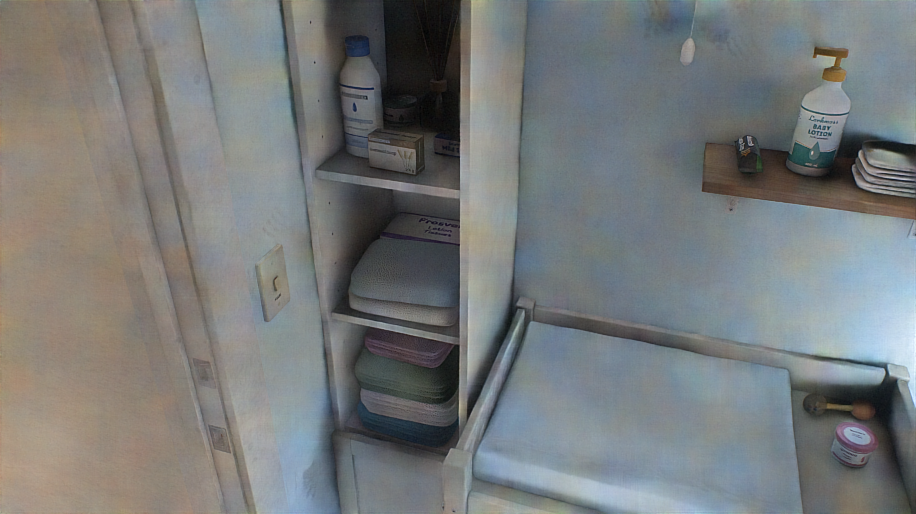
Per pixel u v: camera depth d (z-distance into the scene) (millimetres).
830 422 1373
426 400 1380
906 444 1261
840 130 1130
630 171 1386
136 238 952
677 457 1250
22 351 1218
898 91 1169
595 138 1375
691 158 1335
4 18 864
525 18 1276
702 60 1242
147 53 817
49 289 1106
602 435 1294
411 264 1331
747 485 1198
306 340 1341
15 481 1470
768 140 1274
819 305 1399
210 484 1197
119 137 871
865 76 1173
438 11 1228
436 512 1511
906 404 1298
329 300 1334
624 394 1390
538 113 1387
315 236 1252
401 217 1536
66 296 1101
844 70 1107
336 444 1492
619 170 1392
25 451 1392
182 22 848
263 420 1197
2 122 955
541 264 1559
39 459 1390
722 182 1152
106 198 949
